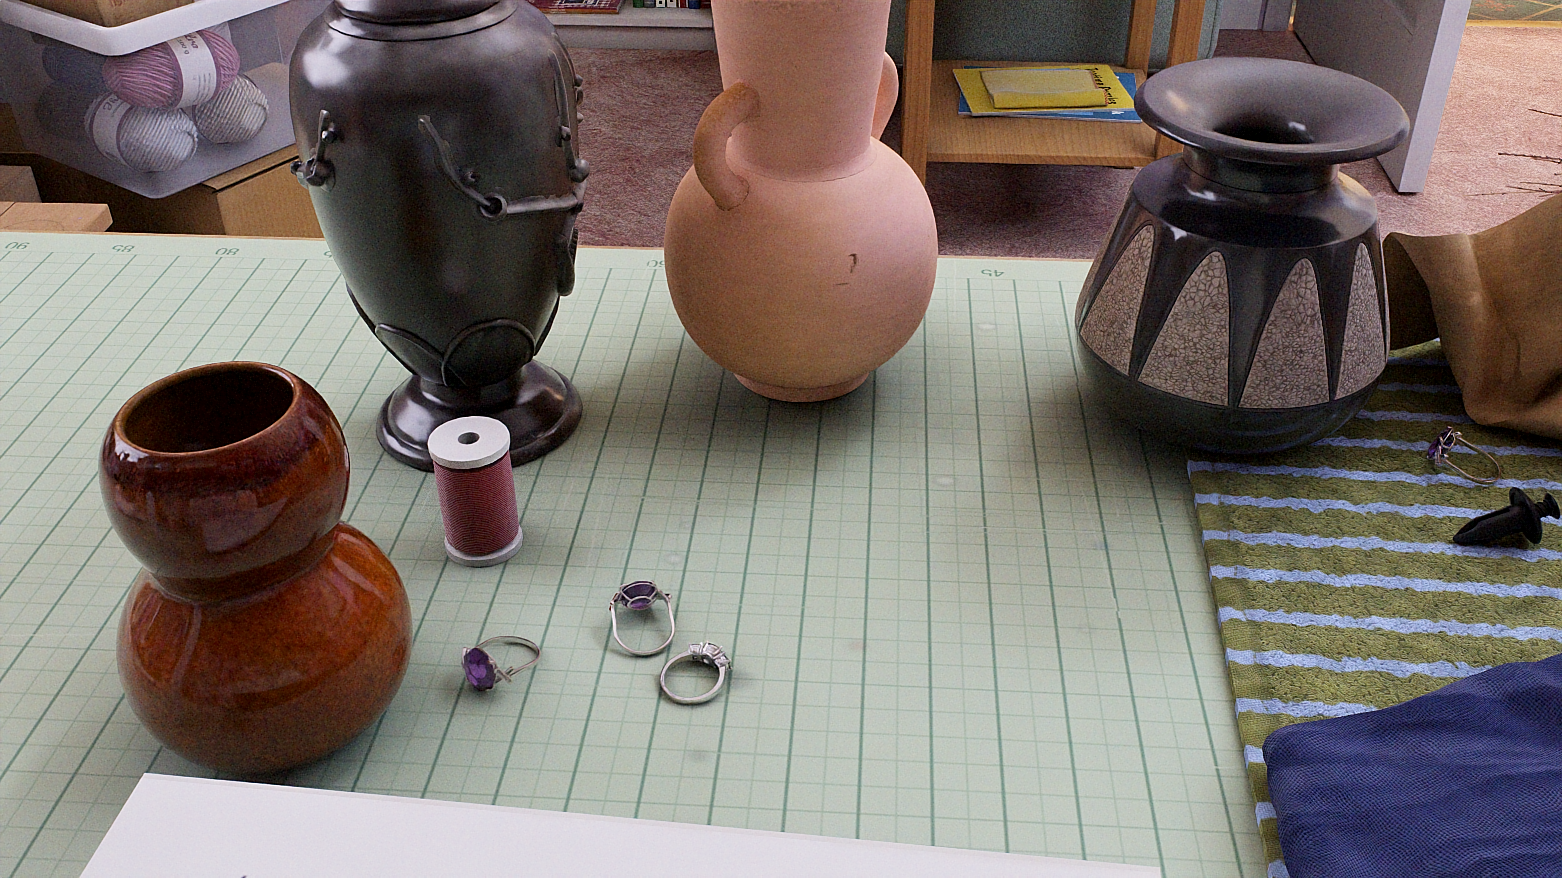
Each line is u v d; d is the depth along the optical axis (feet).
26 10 5.074
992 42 8.347
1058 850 1.290
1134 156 7.139
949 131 7.404
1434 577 1.575
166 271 2.191
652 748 1.392
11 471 1.770
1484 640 1.493
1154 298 1.666
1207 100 1.702
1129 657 1.492
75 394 1.911
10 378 1.944
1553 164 8.466
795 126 1.674
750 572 1.606
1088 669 1.478
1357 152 1.535
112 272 2.189
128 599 1.332
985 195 8.162
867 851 1.087
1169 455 1.785
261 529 1.210
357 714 1.333
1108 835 1.303
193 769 1.373
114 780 1.363
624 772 1.367
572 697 1.449
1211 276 1.621
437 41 1.496
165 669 1.272
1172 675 1.470
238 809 1.123
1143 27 7.978
